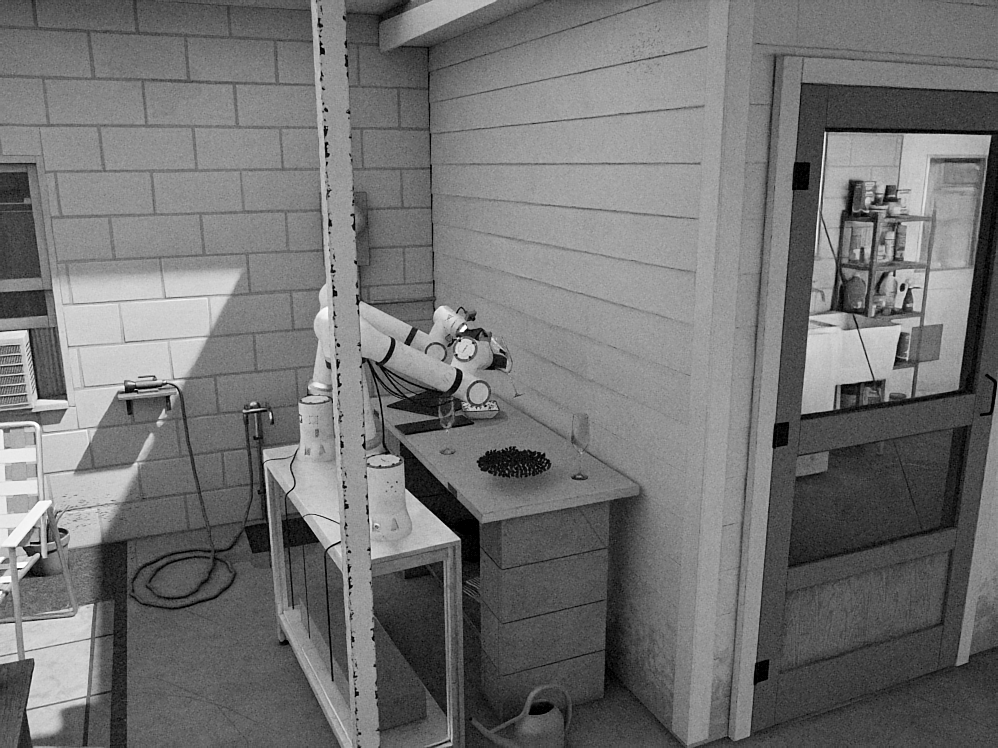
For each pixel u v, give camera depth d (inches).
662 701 110.06
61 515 152.34
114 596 143.61
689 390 97.63
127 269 154.42
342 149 69.73
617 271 109.69
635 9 99.94
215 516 171.18
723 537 100.19
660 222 99.65
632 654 116.41
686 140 93.17
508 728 109.64
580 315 120.09
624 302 108.52
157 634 131.88
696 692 103.65
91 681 119.99
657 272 101.30
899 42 94.01
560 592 108.94
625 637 117.34
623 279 108.44
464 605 123.97
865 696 115.62
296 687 118.41
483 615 112.53
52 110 144.05
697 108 91.06
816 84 90.79
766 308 93.16
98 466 160.01
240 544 163.23
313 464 116.00
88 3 142.65
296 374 171.45
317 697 108.76
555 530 106.44
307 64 158.93
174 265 157.47
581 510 107.37
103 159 148.90
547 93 122.59
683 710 104.95
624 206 106.19
